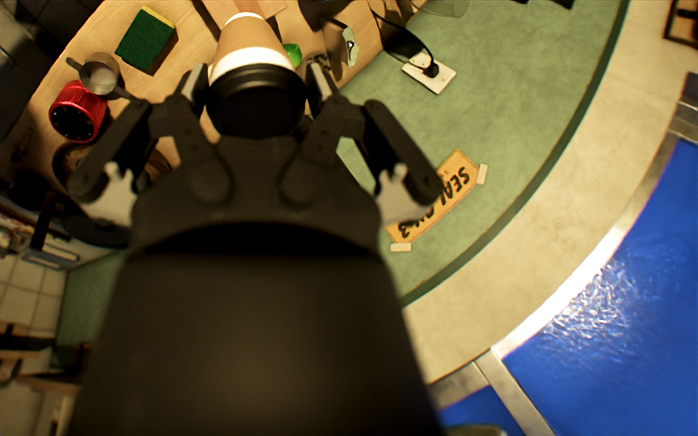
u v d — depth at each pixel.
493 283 0.136
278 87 0.125
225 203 0.059
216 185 0.060
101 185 0.064
